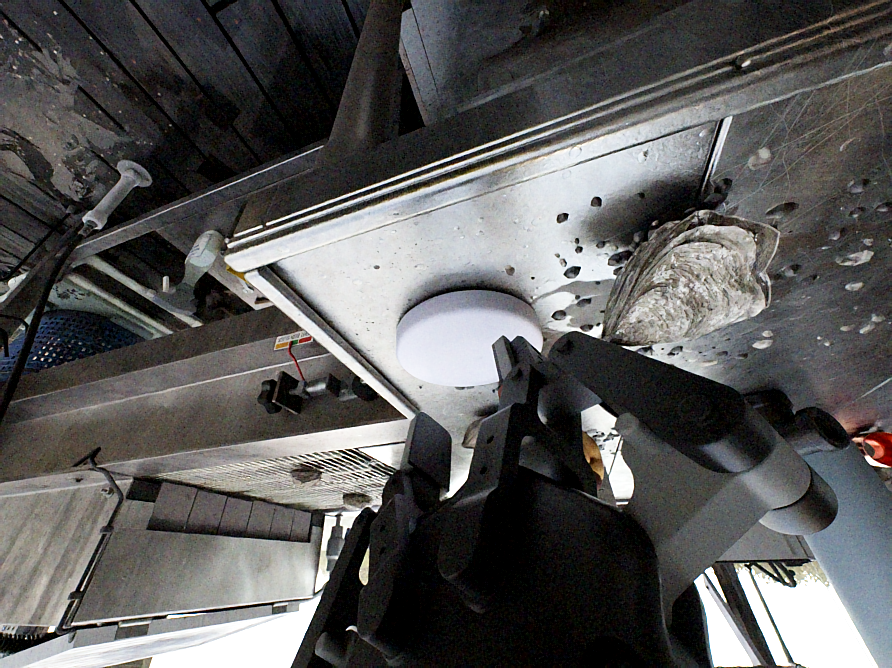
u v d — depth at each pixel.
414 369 0.214
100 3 0.759
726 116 0.106
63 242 1.101
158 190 1.130
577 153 0.114
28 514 0.541
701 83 0.104
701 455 0.052
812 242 0.159
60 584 0.446
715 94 0.101
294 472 0.522
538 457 0.094
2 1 0.753
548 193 0.136
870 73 0.104
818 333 0.224
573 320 0.206
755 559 1.831
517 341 0.144
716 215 0.132
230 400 0.535
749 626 3.631
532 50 0.521
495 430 0.089
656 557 0.052
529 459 0.095
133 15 0.776
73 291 1.108
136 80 0.880
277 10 0.776
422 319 0.180
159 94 0.903
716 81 0.101
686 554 0.053
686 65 0.110
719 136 0.120
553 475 0.096
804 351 0.243
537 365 0.117
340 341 0.210
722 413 0.052
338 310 0.194
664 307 0.140
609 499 0.495
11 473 0.629
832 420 0.271
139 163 1.055
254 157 1.048
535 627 0.053
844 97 0.110
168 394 0.597
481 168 0.119
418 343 0.190
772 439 0.050
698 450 0.052
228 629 0.695
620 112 0.109
